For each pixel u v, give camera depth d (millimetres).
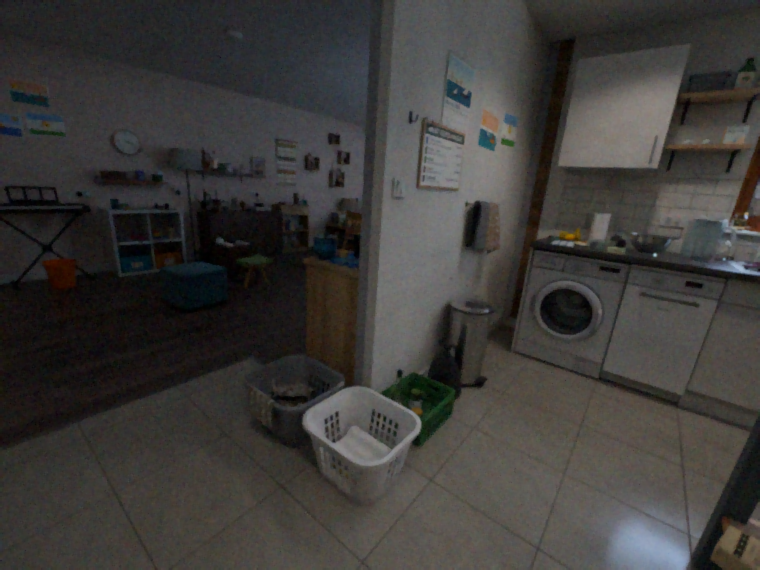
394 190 1503
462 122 1840
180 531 1185
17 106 3275
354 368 1828
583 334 2339
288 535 1199
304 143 5964
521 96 2417
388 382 1875
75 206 3552
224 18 2596
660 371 2112
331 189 6702
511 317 3243
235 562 1101
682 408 2119
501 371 2426
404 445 1300
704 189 2243
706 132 2189
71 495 1284
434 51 1510
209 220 4614
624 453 1704
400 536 1223
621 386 2330
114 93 3822
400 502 1357
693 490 1503
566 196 2758
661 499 1447
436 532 1247
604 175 2573
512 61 2167
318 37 2835
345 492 1354
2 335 2435
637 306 2123
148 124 4140
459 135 1831
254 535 1191
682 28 2163
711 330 1933
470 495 1410
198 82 4455
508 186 2628
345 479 1321
